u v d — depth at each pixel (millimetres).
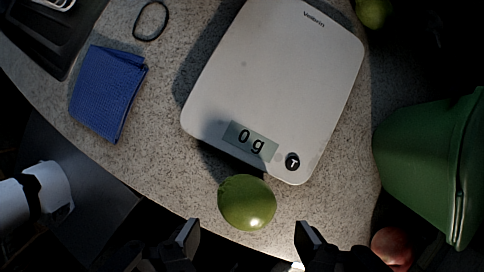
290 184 216
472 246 230
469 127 79
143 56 203
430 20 199
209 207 228
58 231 362
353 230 250
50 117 197
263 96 202
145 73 203
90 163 355
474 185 79
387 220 256
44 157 340
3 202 149
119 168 215
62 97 197
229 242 699
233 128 202
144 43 201
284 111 205
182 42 206
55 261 1121
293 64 200
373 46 223
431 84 238
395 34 224
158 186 221
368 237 255
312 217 241
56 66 187
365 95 229
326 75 204
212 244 921
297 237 123
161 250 81
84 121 193
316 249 94
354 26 218
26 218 206
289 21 195
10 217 157
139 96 208
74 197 358
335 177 237
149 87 208
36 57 178
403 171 175
